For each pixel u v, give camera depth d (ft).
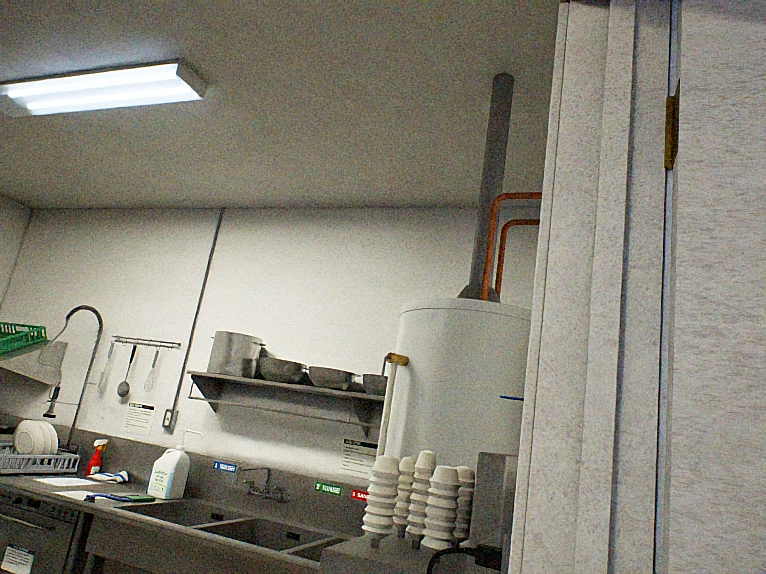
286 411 9.657
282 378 10.011
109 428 12.033
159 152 10.334
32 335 13.355
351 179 10.193
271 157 9.818
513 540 1.884
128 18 6.737
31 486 9.350
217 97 8.166
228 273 12.110
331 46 6.663
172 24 6.719
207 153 10.060
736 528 1.562
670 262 1.962
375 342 10.434
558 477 1.873
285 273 11.589
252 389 11.070
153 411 11.738
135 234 13.435
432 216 10.773
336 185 10.553
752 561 1.530
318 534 9.297
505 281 9.896
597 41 2.286
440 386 5.115
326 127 8.522
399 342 5.727
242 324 11.599
